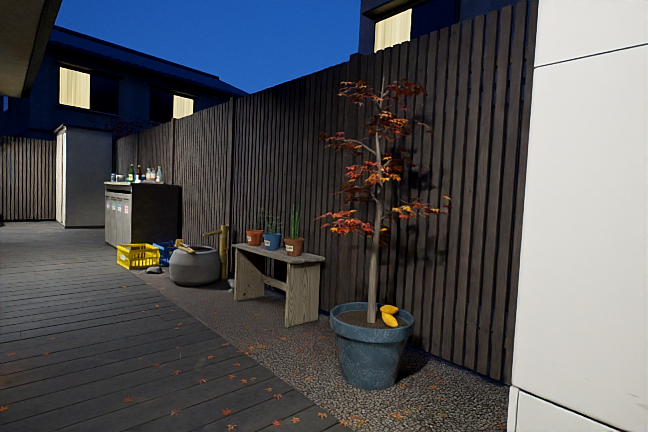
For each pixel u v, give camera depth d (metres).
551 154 0.819
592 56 0.762
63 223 7.259
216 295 2.977
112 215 4.886
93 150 7.040
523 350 0.863
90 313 2.432
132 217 4.207
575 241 0.785
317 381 1.687
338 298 2.422
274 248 2.645
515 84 1.613
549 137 0.822
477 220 1.741
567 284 0.796
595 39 0.759
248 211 3.345
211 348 1.983
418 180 1.987
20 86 6.824
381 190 1.683
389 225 2.141
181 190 4.585
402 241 2.066
